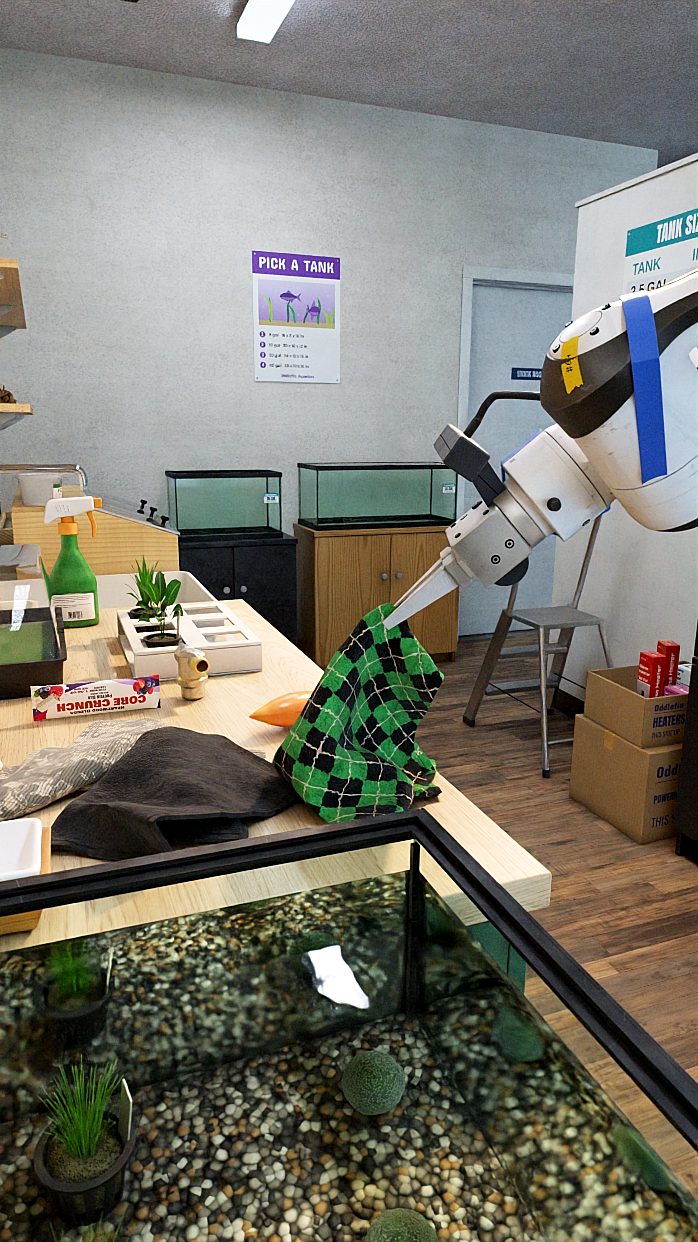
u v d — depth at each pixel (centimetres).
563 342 56.5
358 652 74.9
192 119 364.6
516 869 65.6
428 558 413.4
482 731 337.6
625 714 249.8
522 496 69.0
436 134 405.3
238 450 405.9
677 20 306.5
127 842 66.5
